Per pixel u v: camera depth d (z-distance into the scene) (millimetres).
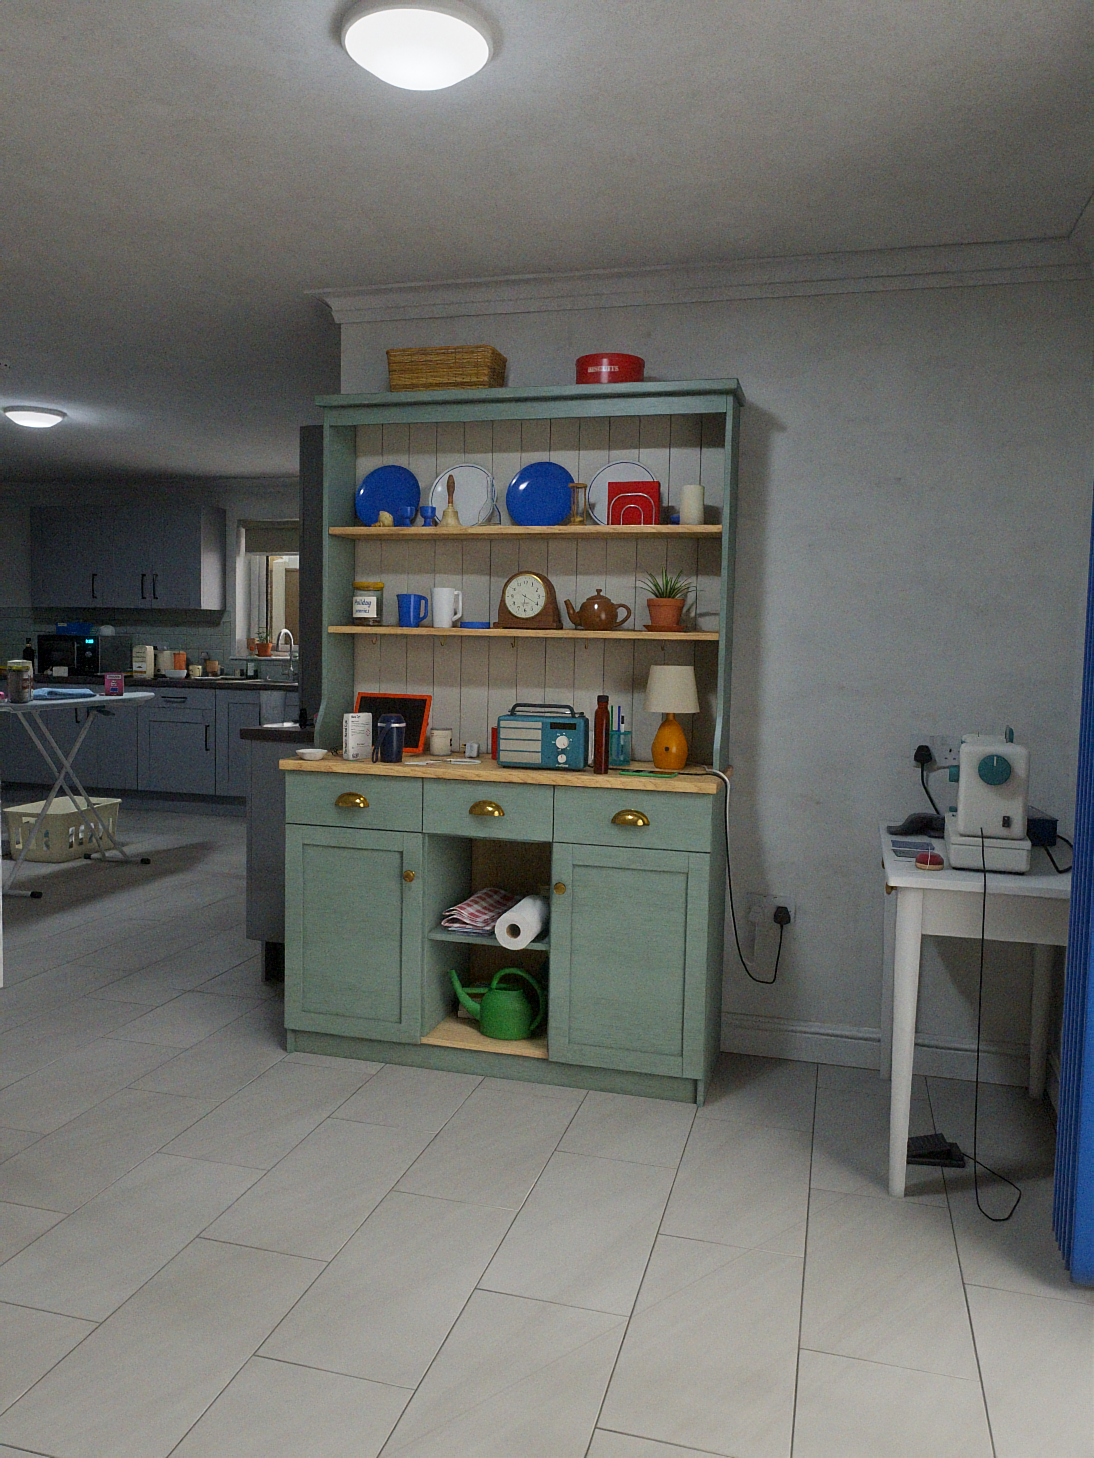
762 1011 3357
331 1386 1844
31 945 4367
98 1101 2940
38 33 2032
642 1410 1802
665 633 3136
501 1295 2109
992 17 1917
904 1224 2399
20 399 5298
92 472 7717
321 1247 2261
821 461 3210
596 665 3389
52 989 3842
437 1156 2668
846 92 2188
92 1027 3483
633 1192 2514
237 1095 2995
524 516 3375
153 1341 1951
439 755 3408
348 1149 2694
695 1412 1800
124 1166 2585
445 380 3259
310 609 4623
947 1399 1844
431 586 3514
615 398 3127
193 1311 2040
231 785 7419
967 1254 2285
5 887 5177
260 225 2968
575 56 2074
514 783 3043
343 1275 2165
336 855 3209
